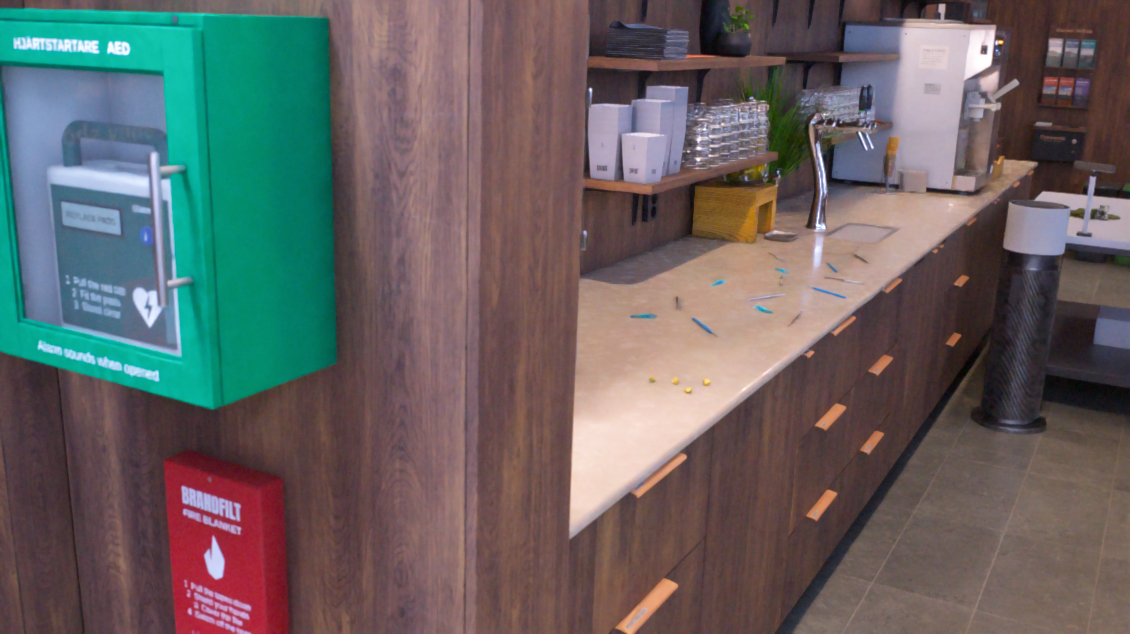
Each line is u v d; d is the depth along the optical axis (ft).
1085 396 16.767
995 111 16.763
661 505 6.326
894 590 10.729
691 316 8.947
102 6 4.701
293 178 4.079
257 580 4.786
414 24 3.925
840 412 9.570
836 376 9.582
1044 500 12.929
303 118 4.075
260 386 4.098
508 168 4.089
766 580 8.609
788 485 8.738
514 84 4.034
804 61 13.766
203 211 3.718
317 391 4.563
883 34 16.313
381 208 4.182
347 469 4.575
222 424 4.901
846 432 10.294
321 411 4.576
